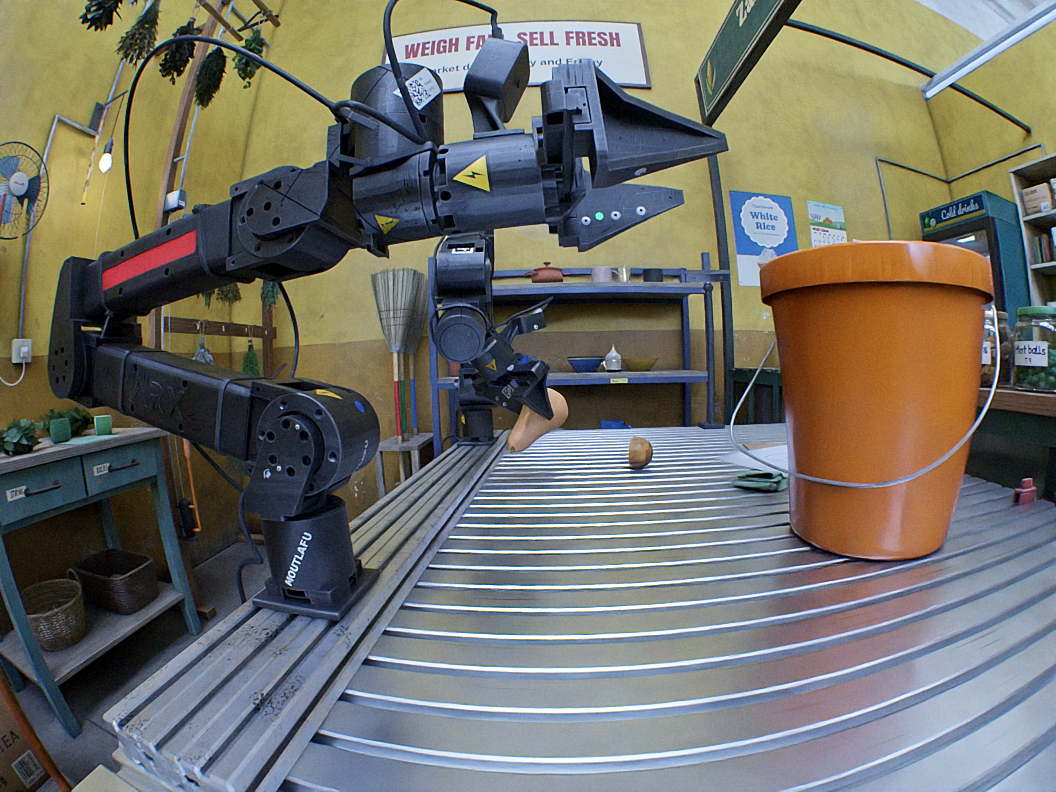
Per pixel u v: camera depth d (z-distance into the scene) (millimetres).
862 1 1927
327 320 2239
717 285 2203
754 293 2203
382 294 1875
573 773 170
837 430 337
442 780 153
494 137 228
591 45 2040
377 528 410
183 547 1357
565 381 1880
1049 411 403
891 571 303
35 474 643
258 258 227
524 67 236
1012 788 66
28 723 264
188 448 1311
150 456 1132
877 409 304
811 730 162
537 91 2103
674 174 2145
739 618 281
